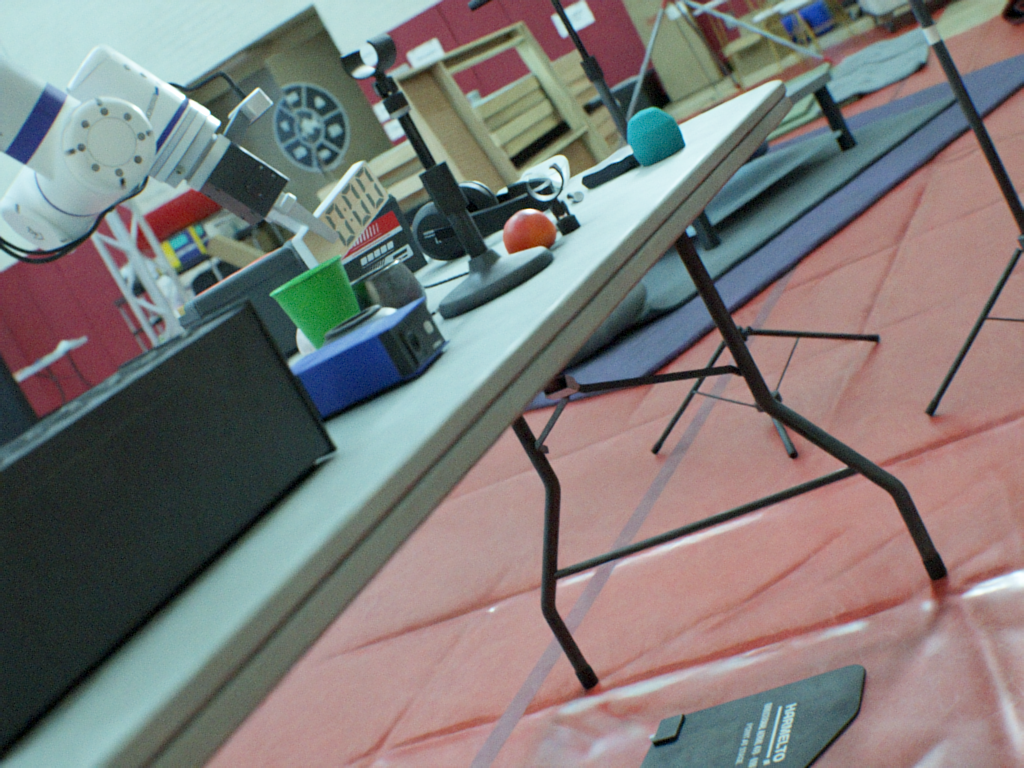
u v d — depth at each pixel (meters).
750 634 2.285
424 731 2.601
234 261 10.812
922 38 8.395
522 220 1.573
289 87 15.546
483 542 3.525
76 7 16.024
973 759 1.639
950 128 5.258
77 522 0.873
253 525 1.020
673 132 1.871
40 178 1.527
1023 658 1.782
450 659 2.884
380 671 3.029
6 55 16.613
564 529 3.293
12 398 13.241
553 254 1.549
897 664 1.947
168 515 0.940
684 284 5.067
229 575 0.910
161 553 0.922
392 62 1.478
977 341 3.000
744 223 5.589
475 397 1.080
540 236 1.570
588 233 1.563
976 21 8.025
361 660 3.159
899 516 2.399
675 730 2.059
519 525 3.503
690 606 2.516
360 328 1.376
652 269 5.686
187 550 0.943
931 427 2.693
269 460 1.043
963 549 2.159
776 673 2.114
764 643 2.228
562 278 1.355
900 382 3.023
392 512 0.953
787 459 2.954
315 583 0.860
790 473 2.869
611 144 10.987
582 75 10.815
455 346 1.305
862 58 8.736
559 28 14.090
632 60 13.953
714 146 1.735
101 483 0.901
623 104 13.605
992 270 3.411
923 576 2.149
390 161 9.141
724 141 1.766
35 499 0.852
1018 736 1.631
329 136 15.711
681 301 4.802
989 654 1.838
